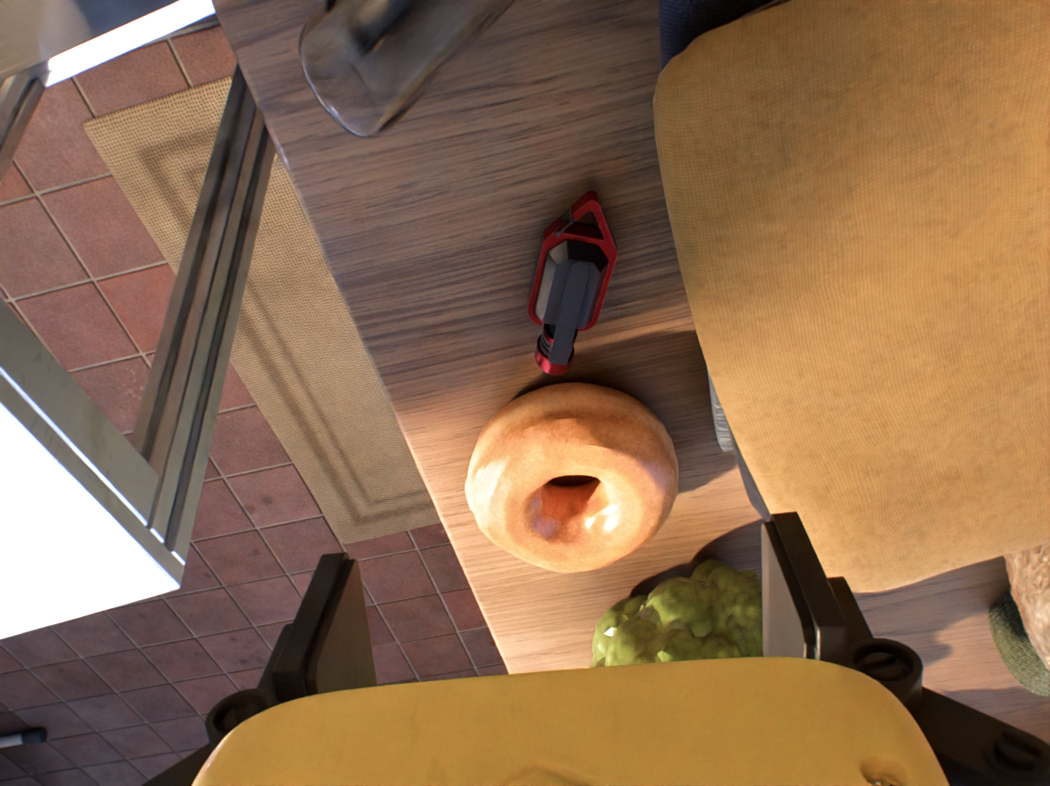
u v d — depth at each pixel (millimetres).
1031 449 392
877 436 384
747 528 528
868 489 400
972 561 436
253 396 1785
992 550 429
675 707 126
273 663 183
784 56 270
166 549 639
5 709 2539
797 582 174
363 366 1735
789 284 329
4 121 1131
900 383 368
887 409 376
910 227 318
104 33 1046
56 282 1601
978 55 274
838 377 364
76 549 612
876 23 265
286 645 172
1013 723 689
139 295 1624
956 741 146
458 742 125
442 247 396
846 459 391
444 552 2128
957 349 358
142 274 1594
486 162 370
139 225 1530
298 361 1724
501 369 443
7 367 539
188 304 767
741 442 389
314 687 168
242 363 1723
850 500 403
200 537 2070
